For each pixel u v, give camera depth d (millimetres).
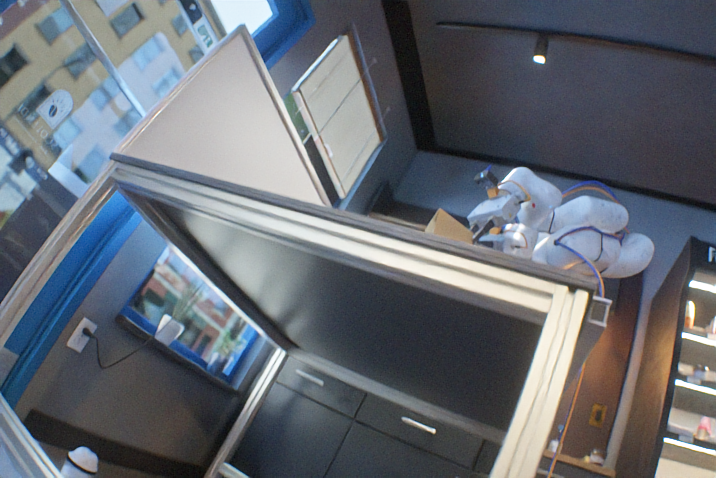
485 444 1740
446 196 3133
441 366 1204
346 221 747
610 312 2273
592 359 2167
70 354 1275
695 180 2356
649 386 1728
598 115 2406
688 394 1604
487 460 1696
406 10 2471
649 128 2275
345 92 2425
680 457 1545
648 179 2567
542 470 1573
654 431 1418
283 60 1901
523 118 2727
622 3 1798
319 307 1270
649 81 2047
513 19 2192
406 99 3097
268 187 1762
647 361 1919
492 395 1229
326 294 1133
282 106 1685
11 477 811
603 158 2641
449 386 1359
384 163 3040
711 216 2438
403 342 1173
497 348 901
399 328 1086
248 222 824
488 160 3207
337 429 1949
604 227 1112
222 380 2113
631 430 1761
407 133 3264
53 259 968
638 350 2123
